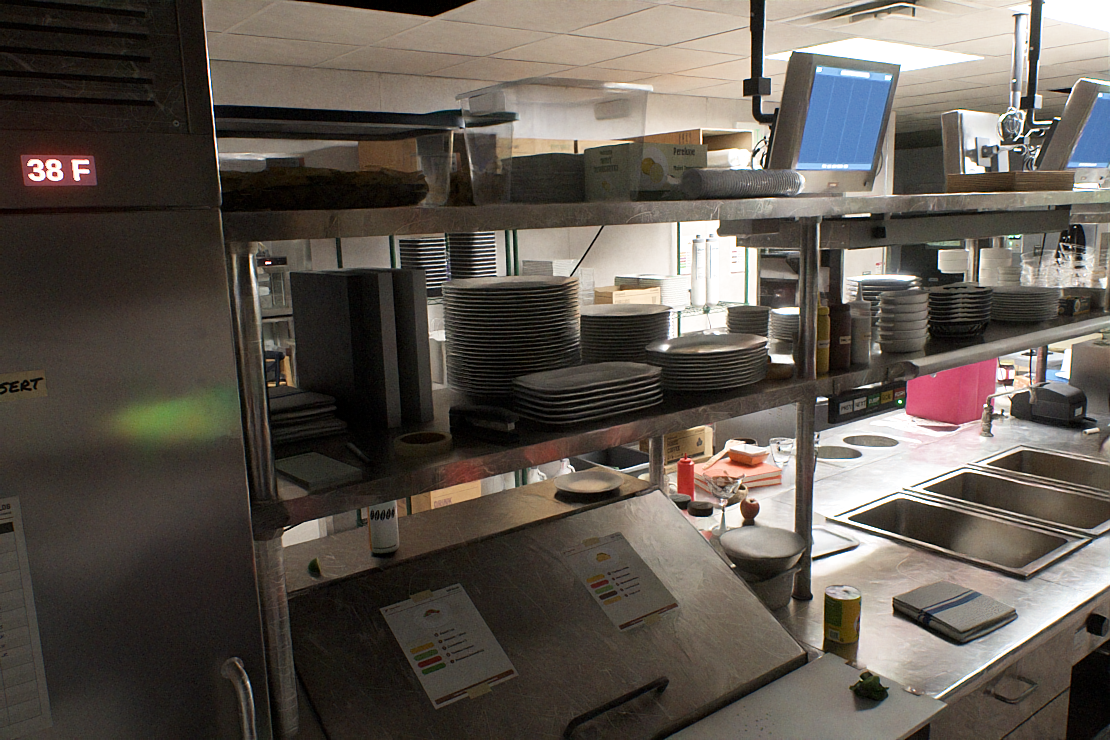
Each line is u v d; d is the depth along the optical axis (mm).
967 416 3905
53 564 996
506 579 1727
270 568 1279
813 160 2273
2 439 950
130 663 1061
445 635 1581
